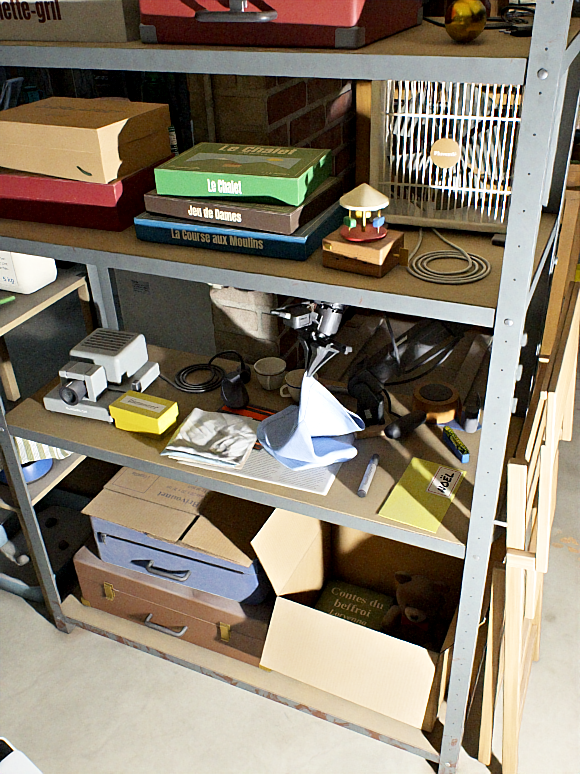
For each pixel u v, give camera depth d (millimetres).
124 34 1153
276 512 1770
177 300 2612
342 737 1808
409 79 959
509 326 1074
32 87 3992
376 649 1621
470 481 1480
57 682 1970
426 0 2507
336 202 1370
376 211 1353
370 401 1574
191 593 1874
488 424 1173
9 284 1870
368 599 1994
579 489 2562
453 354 2039
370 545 1968
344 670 1638
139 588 1929
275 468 1537
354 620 1935
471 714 1848
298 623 1694
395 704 1587
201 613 1870
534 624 1903
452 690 1539
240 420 1664
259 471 1531
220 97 1599
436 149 1255
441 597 1801
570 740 1780
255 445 1601
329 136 1924
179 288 2581
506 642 1443
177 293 2596
